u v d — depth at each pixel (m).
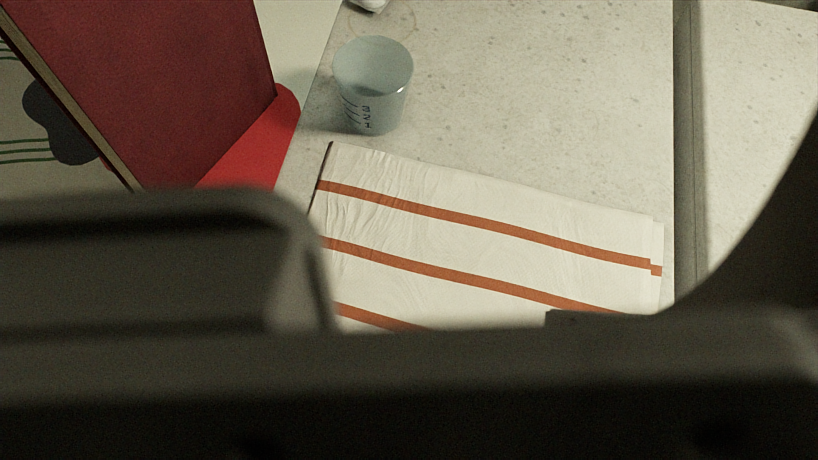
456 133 0.498
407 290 0.429
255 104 0.477
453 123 0.503
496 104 0.514
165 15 0.340
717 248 0.461
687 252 0.493
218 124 0.444
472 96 0.517
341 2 0.560
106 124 0.344
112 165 0.416
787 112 0.528
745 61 0.553
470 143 0.494
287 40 0.533
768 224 0.052
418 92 0.516
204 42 0.382
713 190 0.486
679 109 0.577
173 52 0.361
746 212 0.478
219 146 0.461
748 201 0.482
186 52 0.372
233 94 0.441
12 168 0.458
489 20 0.560
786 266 0.050
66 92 0.321
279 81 0.511
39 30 0.276
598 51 0.549
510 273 0.439
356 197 0.461
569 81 0.531
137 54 0.336
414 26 0.550
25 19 0.267
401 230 0.451
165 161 0.411
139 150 0.381
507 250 0.448
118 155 0.367
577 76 0.534
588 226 0.460
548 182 0.481
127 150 0.372
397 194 0.464
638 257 0.450
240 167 0.470
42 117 0.481
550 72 0.534
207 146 0.446
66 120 0.481
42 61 0.298
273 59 0.522
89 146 0.471
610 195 0.478
